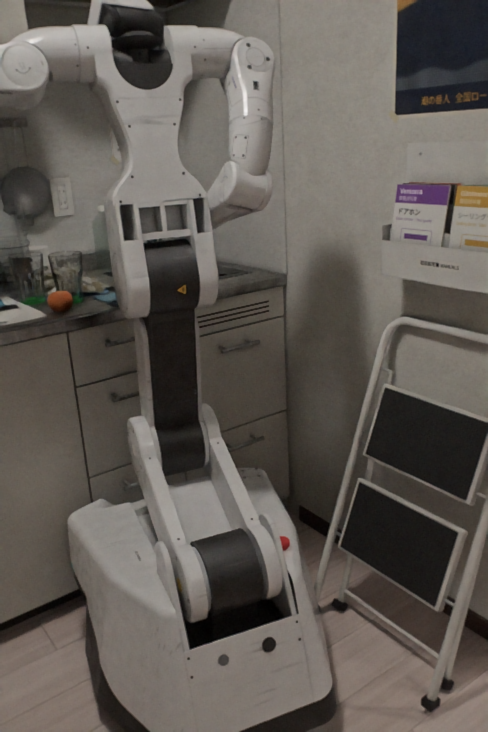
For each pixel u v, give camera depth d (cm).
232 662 133.0
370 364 181.1
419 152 151.4
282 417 215.7
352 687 157.1
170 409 152.4
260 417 210.0
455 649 152.5
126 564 144.8
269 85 135.1
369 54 156.6
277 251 201.7
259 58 135.8
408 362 169.6
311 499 219.0
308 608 140.3
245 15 188.2
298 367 207.8
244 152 131.8
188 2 206.3
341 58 163.9
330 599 187.2
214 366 194.3
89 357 170.0
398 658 165.0
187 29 132.1
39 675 165.9
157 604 131.9
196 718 130.2
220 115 208.9
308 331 199.6
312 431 209.7
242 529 139.8
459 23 136.0
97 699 149.4
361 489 169.3
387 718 148.3
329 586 192.5
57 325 161.8
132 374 178.7
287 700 137.0
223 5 195.1
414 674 159.9
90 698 158.2
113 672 142.9
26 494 168.9
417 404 158.9
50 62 123.4
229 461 152.4
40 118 204.7
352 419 192.6
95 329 169.1
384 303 171.5
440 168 147.8
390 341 173.0
